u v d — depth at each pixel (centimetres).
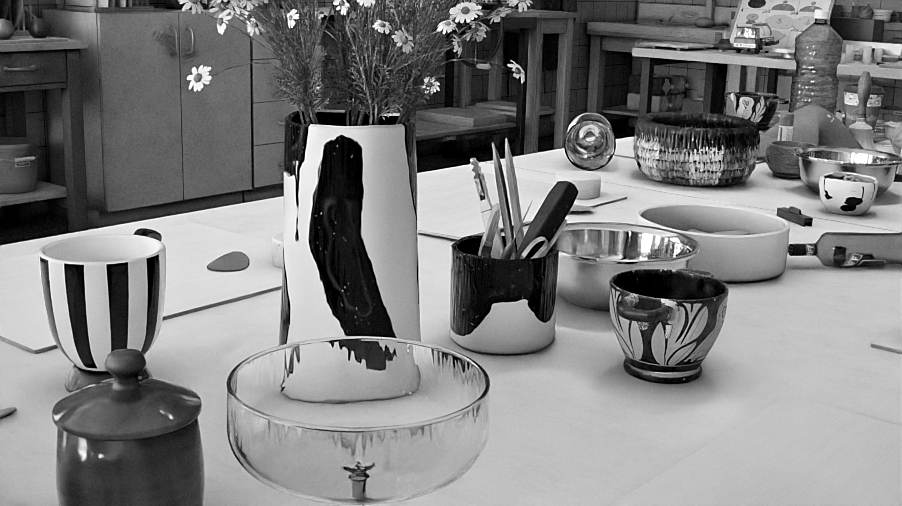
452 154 693.9
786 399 87.9
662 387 90.9
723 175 175.9
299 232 83.2
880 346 101.8
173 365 92.6
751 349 100.8
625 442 80.0
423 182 172.8
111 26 454.3
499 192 103.9
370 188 81.3
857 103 229.7
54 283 81.7
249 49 510.5
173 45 478.8
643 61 488.3
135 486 60.4
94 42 454.2
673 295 97.4
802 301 116.4
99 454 59.9
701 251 121.7
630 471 75.3
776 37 500.6
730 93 250.2
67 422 60.4
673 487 72.2
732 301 115.7
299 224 83.1
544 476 74.2
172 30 477.0
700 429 82.7
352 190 81.0
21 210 478.0
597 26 780.7
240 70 508.8
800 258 134.4
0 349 95.0
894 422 84.8
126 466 60.1
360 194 81.2
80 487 60.5
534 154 205.3
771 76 585.7
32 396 85.0
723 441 79.6
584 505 70.3
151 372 90.9
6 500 68.4
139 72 468.4
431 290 116.5
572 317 108.8
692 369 92.1
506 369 94.1
